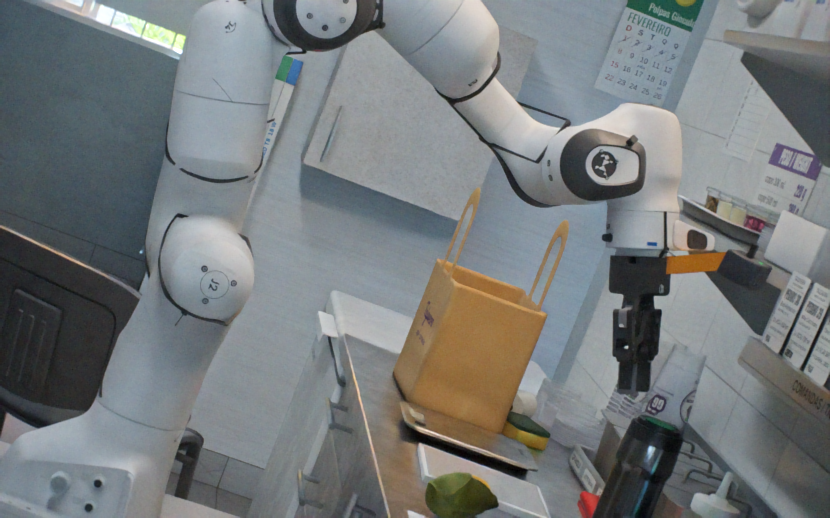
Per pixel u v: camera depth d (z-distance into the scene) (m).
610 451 3.007
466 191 5.305
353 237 5.501
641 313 2.272
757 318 3.105
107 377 2.159
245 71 2.083
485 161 5.296
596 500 2.610
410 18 2.119
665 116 2.262
